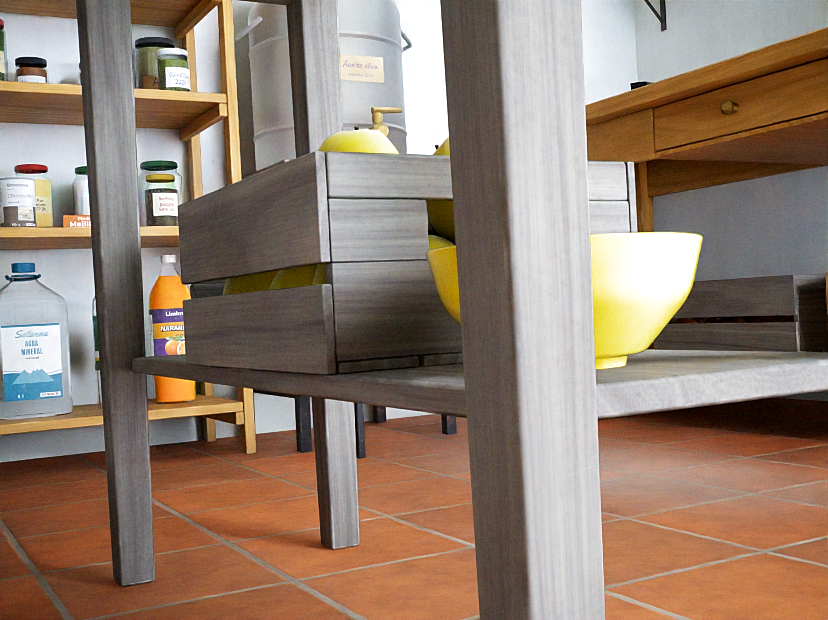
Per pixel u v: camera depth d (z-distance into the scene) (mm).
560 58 447
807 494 1517
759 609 983
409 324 701
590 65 3240
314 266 808
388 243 694
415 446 2268
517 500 438
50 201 2296
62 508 1726
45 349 2147
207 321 883
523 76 437
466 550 1281
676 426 2377
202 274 889
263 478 1933
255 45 2428
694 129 2177
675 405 516
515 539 441
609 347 578
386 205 694
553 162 445
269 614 1051
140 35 2548
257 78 2432
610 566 1169
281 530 1458
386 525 1454
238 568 1250
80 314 2463
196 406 2234
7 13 2397
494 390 449
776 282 2149
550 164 444
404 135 2494
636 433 2292
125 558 1188
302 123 1322
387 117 2414
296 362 713
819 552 1182
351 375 658
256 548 1353
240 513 1600
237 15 2672
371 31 2385
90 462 2286
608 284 550
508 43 434
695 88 2108
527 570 438
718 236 3054
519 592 440
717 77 2046
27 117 2323
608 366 597
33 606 1128
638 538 1297
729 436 2167
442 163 717
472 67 449
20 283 2399
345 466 1326
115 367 1185
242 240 796
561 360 445
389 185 696
